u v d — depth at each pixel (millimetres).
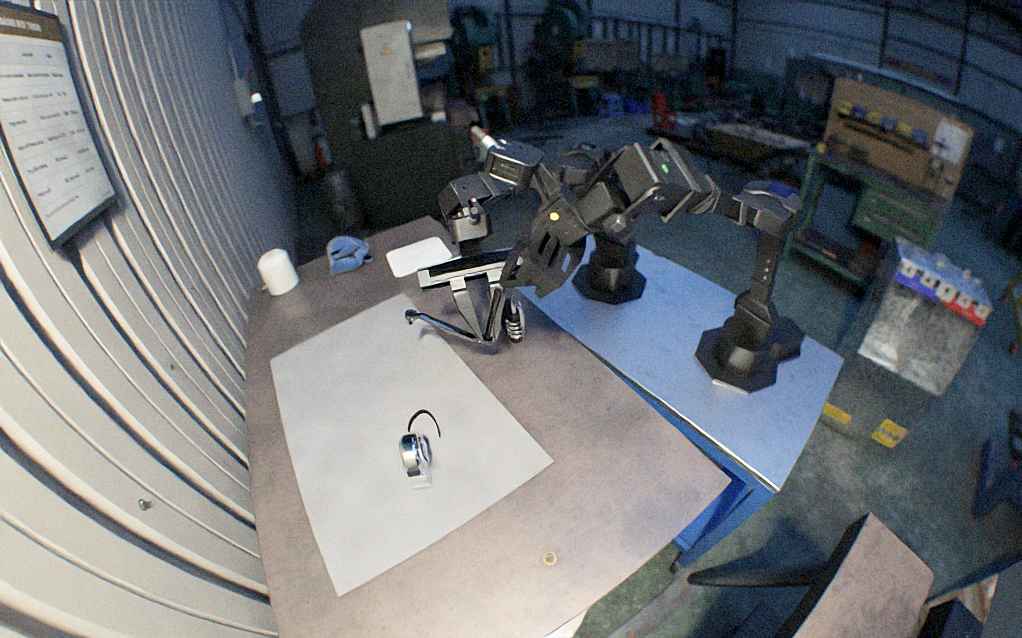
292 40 4573
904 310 996
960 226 2876
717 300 930
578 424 527
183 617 200
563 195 329
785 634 272
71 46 180
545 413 548
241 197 1250
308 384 626
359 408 577
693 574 936
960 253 2315
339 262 909
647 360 795
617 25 7475
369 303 807
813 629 249
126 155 375
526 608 343
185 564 265
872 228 1603
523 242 384
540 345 658
